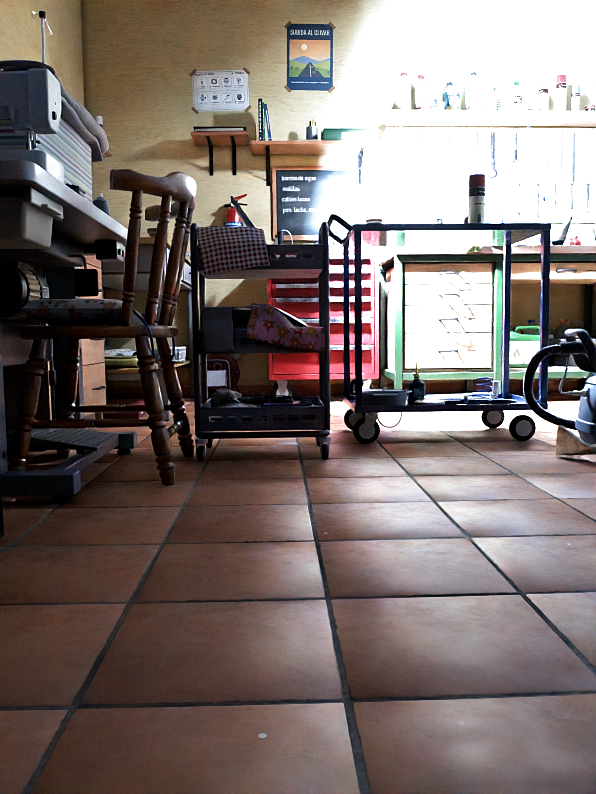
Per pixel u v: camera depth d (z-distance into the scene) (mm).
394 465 2160
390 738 697
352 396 2990
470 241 2794
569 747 676
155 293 1957
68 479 1692
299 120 4505
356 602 1057
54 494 1695
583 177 4552
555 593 1081
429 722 725
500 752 670
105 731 715
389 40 4474
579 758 658
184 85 4463
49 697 784
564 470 2046
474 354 4033
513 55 4506
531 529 1437
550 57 4514
